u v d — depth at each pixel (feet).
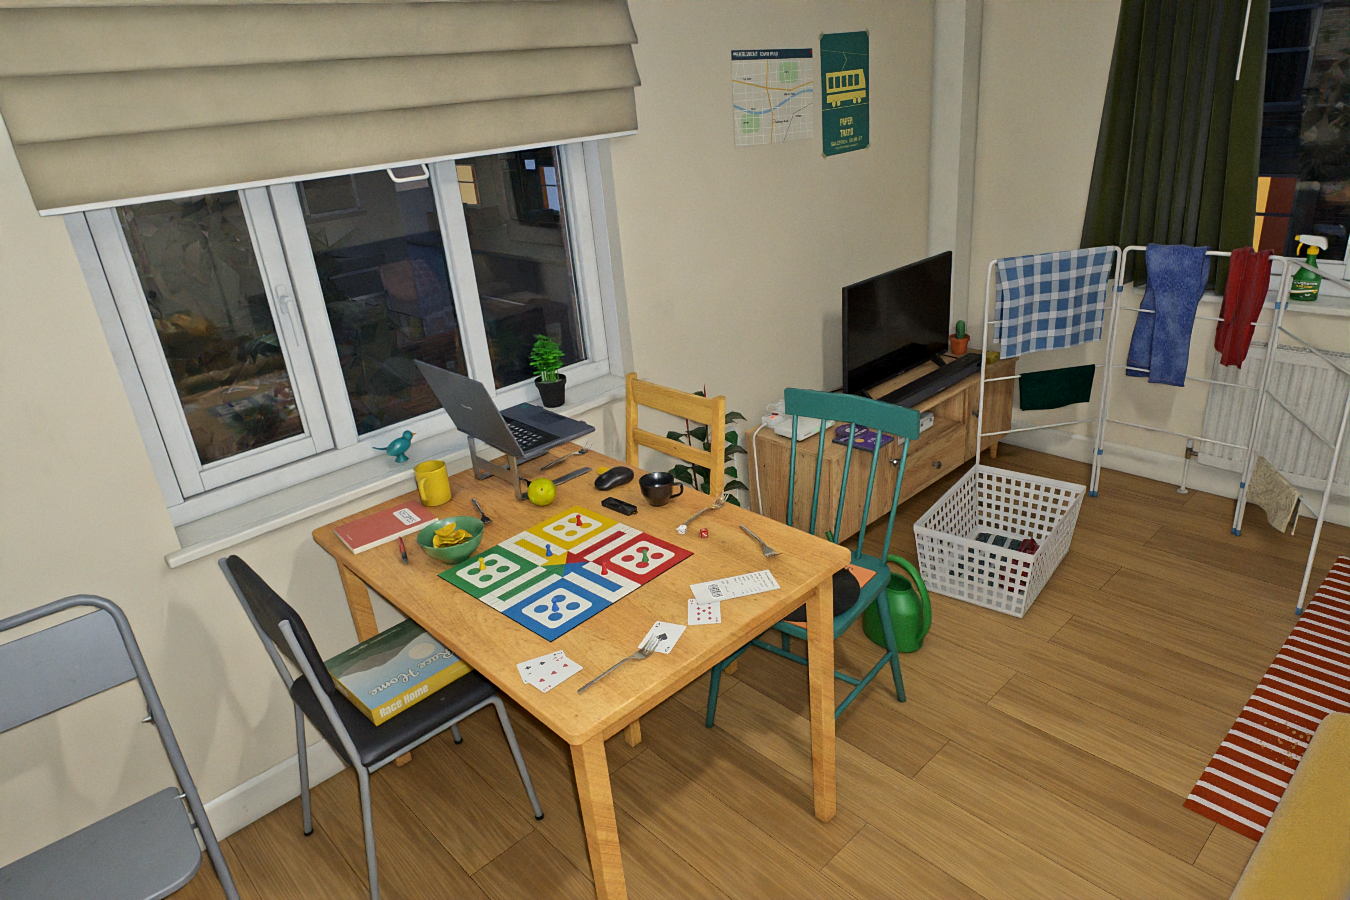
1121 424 11.898
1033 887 6.203
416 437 8.139
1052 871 6.311
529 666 5.083
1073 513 9.813
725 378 10.305
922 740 7.634
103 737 6.459
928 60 11.605
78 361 5.793
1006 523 10.684
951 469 11.623
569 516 6.808
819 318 11.293
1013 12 11.148
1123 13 9.760
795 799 7.138
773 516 10.641
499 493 7.335
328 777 7.816
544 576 5.997
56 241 5.556
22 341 5.557
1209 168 9.782
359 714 6.310
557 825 7.095
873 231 11.661
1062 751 7.376
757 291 10.332
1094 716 7.727
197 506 6.936
